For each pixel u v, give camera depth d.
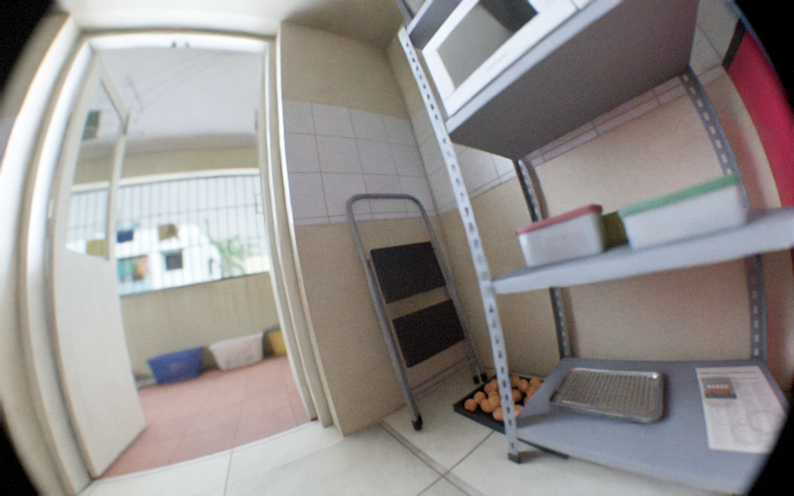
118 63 0.946
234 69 1.564
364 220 0.971
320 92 0.987
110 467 0.438
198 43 0.827
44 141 0.378
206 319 2.174
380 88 1.210
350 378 0.807
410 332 0.828
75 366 0.463
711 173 0.300
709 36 0.199
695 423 0.210
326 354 0.782
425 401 0.895
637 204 0.267
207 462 0.587
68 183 0.520
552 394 0.501
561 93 0.395
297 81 0.930
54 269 0.443
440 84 0.510
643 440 0.254
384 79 1.248
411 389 0.775
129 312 1.713
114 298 0.827
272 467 0.585
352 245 0.925
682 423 0.230
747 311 0.248
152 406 1.072
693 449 0.175
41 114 0.350
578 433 0.355
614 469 0.301
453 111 0.497
